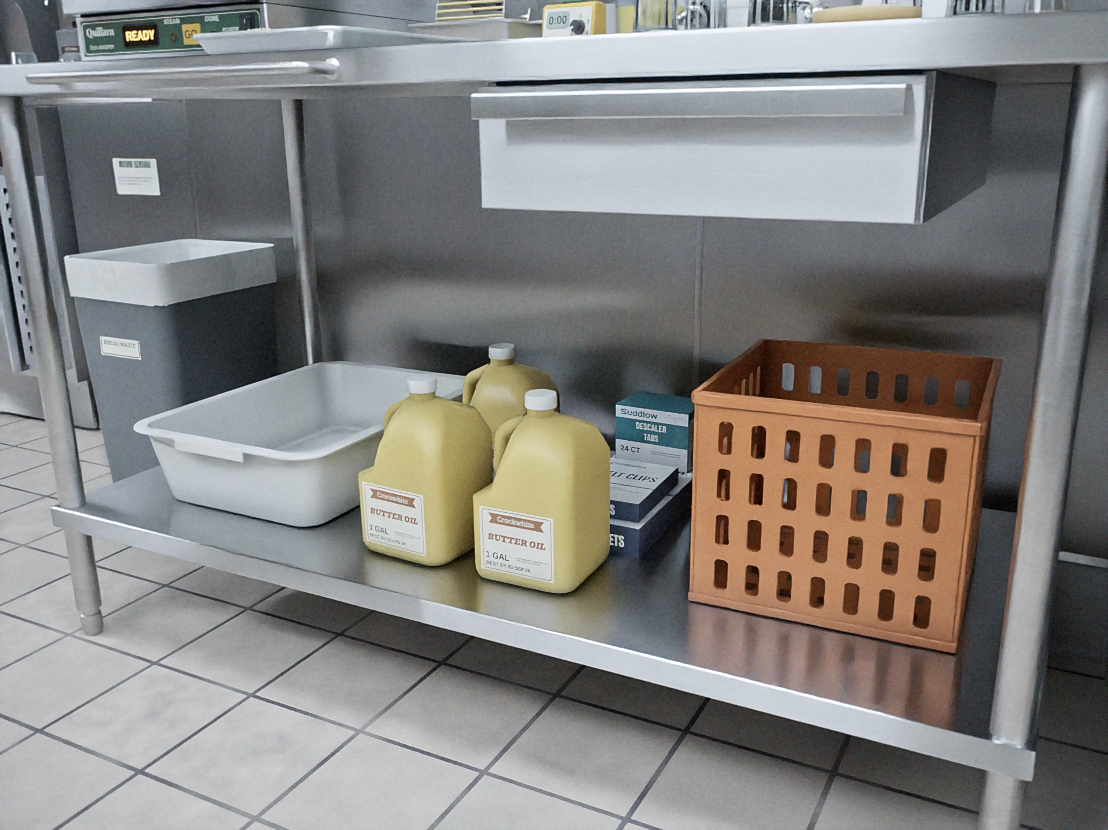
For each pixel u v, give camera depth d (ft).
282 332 7.328
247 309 6.723
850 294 5.358
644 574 4.484
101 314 6.369
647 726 4.691
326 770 4.406
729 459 3.984
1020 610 3.139
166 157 7.912
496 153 3.535
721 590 4.154
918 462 3.664
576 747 4.543
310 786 4.302
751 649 3.849
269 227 7.125
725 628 4.007
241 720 4.779
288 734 4.666
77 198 8.513
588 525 4.347
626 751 4.510
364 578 4.480
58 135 8.491
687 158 3.219
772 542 3.998
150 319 6.169
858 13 3.001
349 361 7.102
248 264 6.654
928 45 2.757
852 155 2.983
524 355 6.411
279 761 4.472
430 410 4.527
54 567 6.435
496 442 4.466
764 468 3.930
